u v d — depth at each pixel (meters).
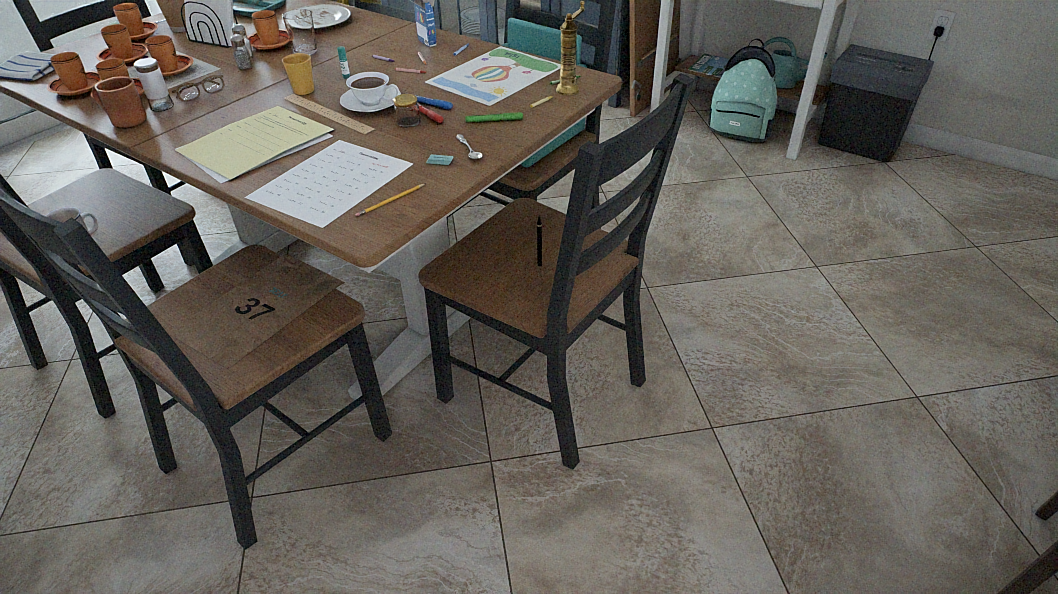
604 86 1.823
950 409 1.981
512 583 1.615
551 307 1.526
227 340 1.565
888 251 2.532
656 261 2.507
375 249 1.307
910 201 2.771
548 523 1.730
